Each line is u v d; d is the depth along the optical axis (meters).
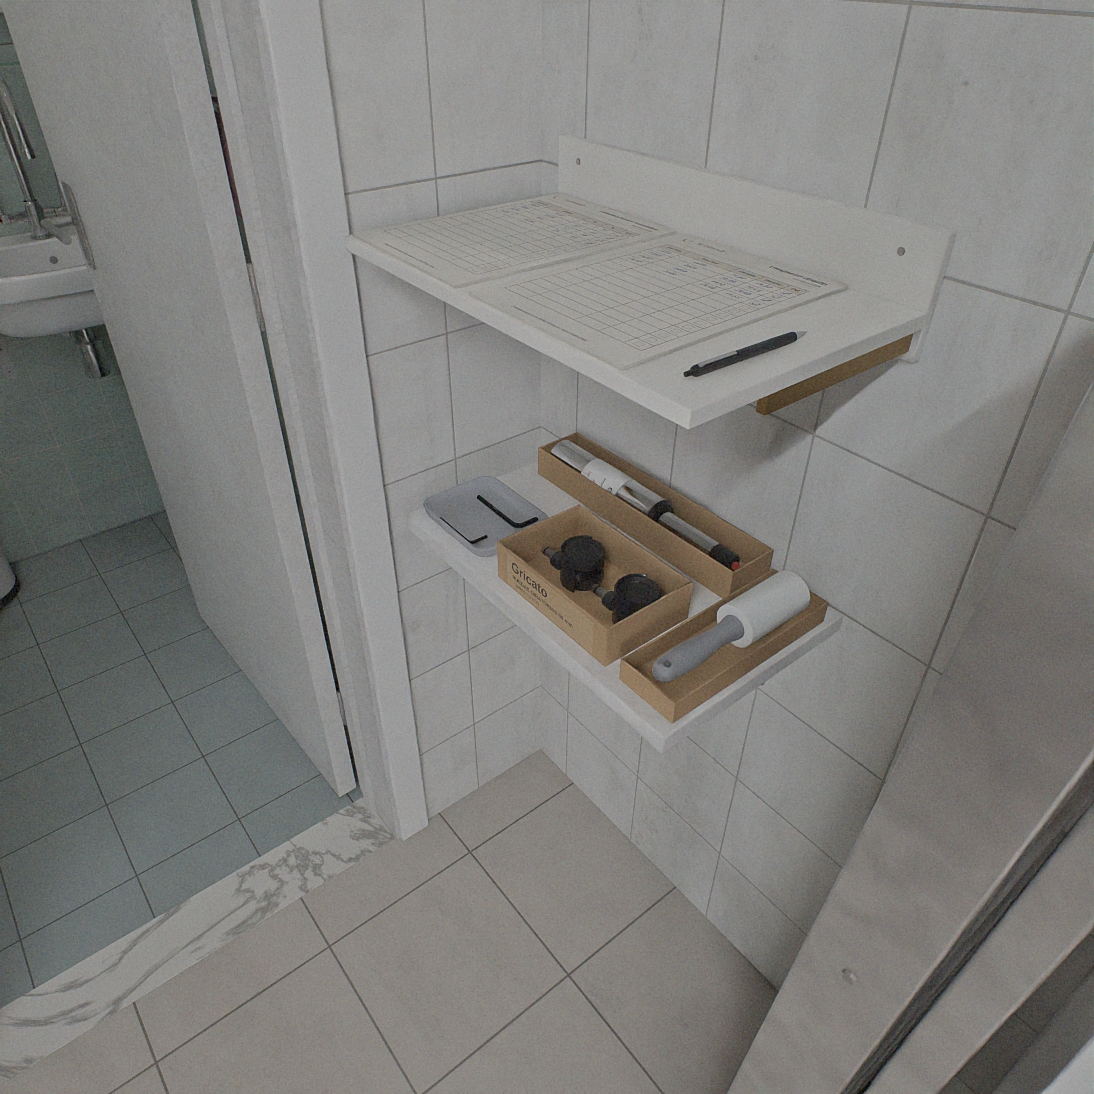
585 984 1.406
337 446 1.094
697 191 0.897
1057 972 0.918
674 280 0.798
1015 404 0.725
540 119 1.067
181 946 1.454
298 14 0.824
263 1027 1.349
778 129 0.807
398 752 1.482
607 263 0.838
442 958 1.441
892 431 0.831
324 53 0.856
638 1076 1.294
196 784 1.731
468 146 1.021
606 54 0.943
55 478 2.303
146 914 1.503
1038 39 0.613
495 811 1.682
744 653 0.913
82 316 1.850
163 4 0.887
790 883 1.256
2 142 1.883
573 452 1.167
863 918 0.437
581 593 0.994
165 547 2.394
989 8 0.630
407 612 1.344
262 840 1.626
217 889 1.540
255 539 1.418
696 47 0.846
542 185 1.114
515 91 1.026
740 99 0.828
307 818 1.666
